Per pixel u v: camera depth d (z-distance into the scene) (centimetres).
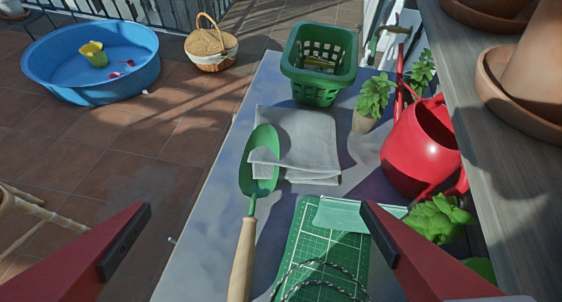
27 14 168.6
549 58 21.5
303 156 47.9
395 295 36.3
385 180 48.2
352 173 48.6
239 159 48.2
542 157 22.7
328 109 58.9
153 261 113.1
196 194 134.5
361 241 40.4
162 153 148.3
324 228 41.2
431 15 39.1
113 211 125.1
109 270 7.5
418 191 43.6
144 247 116.3
